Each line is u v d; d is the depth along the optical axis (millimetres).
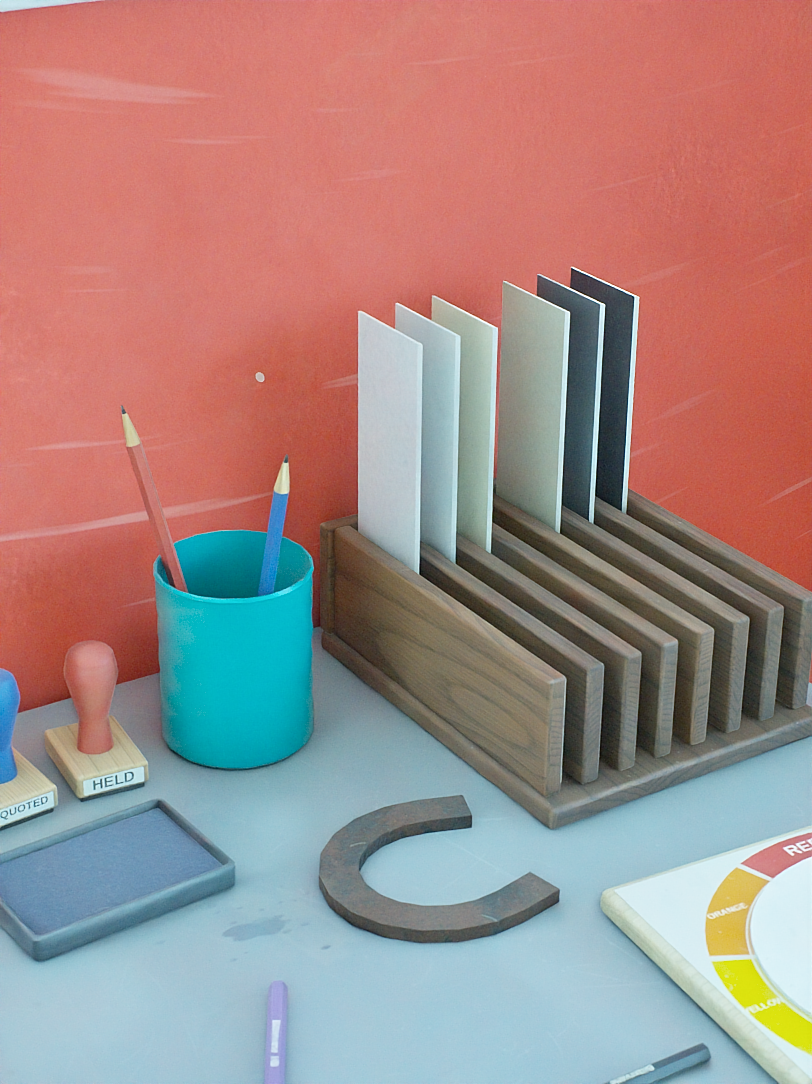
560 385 1094
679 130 1199
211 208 1053
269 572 999
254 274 1081
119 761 1023
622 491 1145
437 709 1069
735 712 1055
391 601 1084
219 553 1072
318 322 1114
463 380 1088
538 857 981
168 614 1021
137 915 928
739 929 910
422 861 977
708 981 878
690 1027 873
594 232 1193
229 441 1111
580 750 1008
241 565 1077
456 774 1045
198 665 1020
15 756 1026
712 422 1300
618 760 1023
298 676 1039
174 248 1050
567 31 1131
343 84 1068
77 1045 859
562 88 1144
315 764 1051
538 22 1119
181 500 1109
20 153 987
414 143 1105
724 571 1100
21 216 999
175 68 1014
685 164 1211
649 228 1214
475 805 1020
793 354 1317
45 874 948
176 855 962
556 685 979
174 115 1023
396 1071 847
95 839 973
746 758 1057
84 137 1002
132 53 999
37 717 1089
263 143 1056
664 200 1213
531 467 1134
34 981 895
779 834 1001
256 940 923
